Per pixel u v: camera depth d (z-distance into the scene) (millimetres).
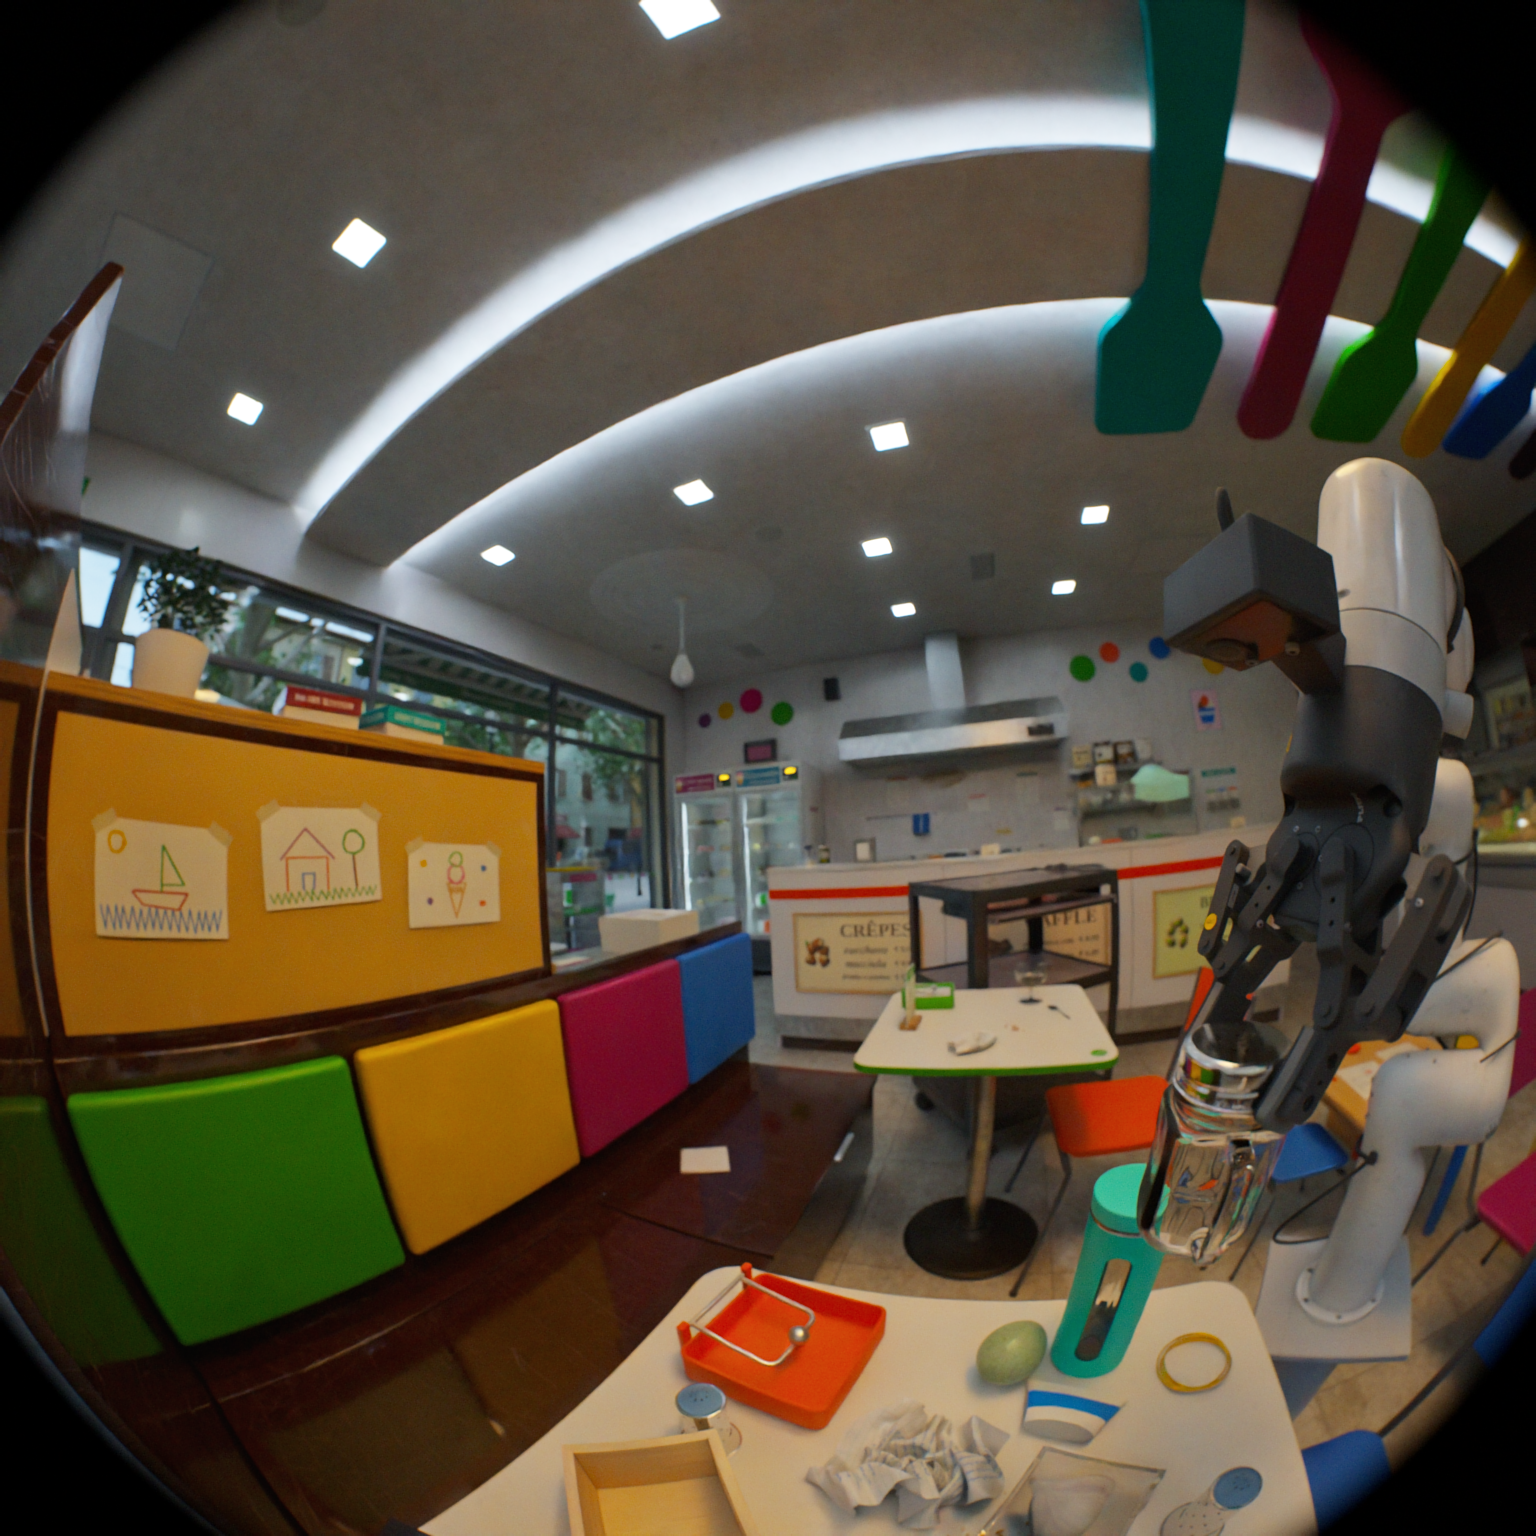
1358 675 113
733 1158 1134
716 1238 808
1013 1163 1460
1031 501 2687
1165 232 762
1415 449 965
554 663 4275
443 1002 774
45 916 197
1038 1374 218
